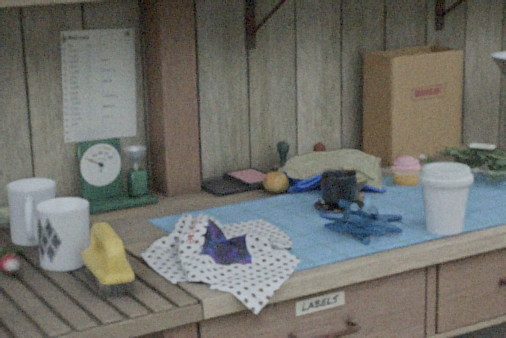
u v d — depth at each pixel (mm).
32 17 1878
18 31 1870
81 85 1951
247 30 2105
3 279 1578
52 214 1583
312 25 2190
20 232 1729
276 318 1574
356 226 1709
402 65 2169
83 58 1942
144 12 1977
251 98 2149
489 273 1788
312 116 2238
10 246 1752
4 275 1595
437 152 2088
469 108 2464
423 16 2336
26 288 1555
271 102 2176
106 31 1954
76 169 1983
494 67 2478
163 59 1946
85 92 1958
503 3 2455
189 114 1998
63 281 1563
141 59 2005
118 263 1478
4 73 1873
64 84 1934
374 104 2230
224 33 2086
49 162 1952
